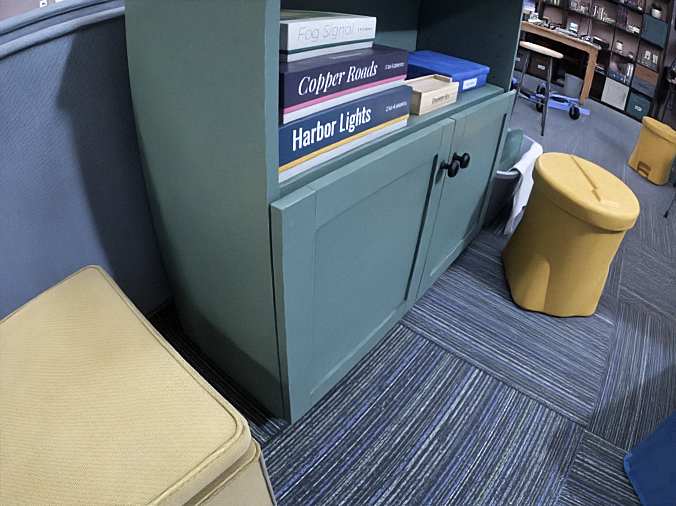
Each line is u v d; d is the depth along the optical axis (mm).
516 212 1458
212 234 551
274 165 413
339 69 455
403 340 1005
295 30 414
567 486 660
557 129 2590
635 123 3521
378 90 550
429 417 828
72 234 584
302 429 795
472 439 780
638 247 1424
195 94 427
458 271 1230
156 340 462
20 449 290
